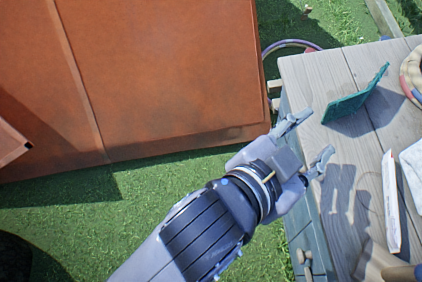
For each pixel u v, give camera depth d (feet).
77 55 4.165
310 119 2.199
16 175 4.781
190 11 4.082
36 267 4.359
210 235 1.030
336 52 2.476
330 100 2.266
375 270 1.675
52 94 4.343
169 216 1.076
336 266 1.746
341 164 2.030
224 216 1.091
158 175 4.929
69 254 4.422
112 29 4.097
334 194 1.939
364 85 2.315
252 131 4.855
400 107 2.213
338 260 1.760
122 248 4.430
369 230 1.829
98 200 4.778
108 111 4.509
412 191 1.875
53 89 4.316
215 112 4.688
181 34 4.186
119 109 4.512
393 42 2.500
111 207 4.718
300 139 2.130
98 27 4.063
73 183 4.927
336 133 2.138
